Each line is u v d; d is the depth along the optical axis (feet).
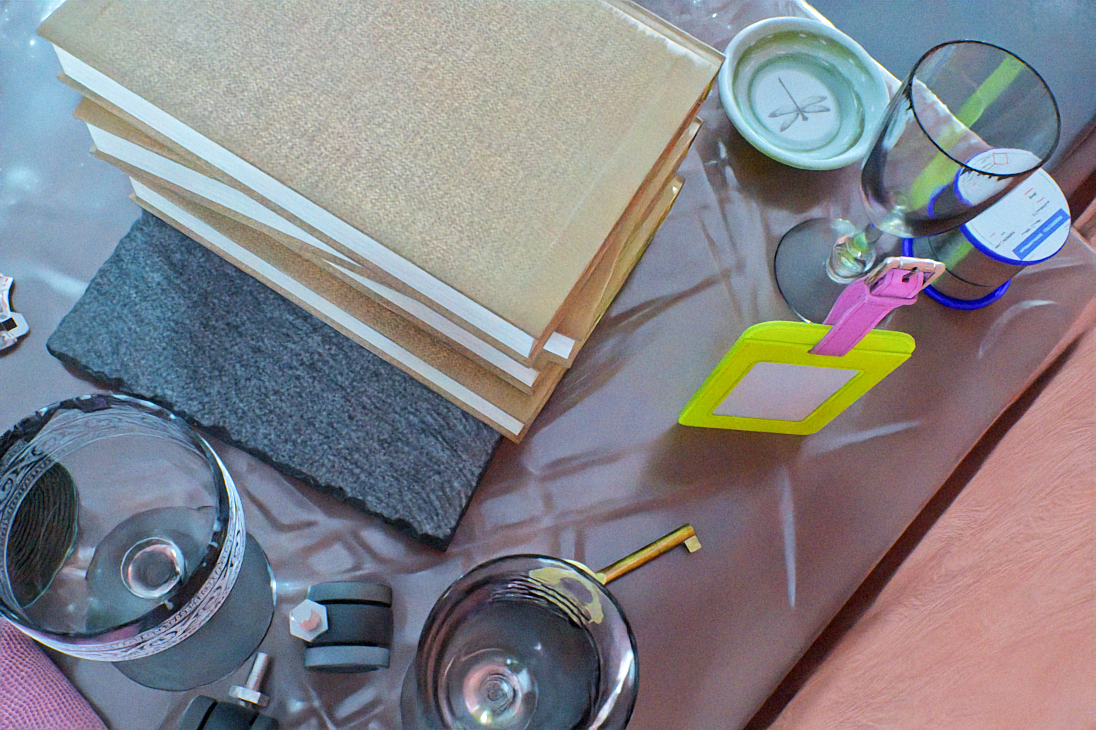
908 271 1.183
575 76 1.342
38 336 1.563
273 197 1.299
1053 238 1.682
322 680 1.450
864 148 1.824
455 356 1.495
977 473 1.737
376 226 1.220
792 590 1.599
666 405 1.678
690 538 1.588
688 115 1.453
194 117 1.235
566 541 1.573
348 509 1.541
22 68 1.719
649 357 1.704
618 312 1.725
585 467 1.620
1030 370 1.805
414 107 1.288
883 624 1.487
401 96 1.291
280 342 1.566
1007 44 2.785
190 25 1.282
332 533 1.525
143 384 1.512
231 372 1.538
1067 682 0.882
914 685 1.184
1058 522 1.217
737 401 1.569
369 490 1.507
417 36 1.327
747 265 1.795
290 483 1.541
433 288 1.266
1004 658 1.033
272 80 1.271
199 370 1.532
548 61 1.344
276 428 1.519
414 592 1.512
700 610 1.567
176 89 1.245
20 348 1.552
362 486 1.507
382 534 1.535
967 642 1.153
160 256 1.586
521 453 1.612
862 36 2.718
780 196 1.856
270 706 1.428
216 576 1.032
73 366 1.522
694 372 1.707
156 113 1.280
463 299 1.247
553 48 1.352
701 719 1.509
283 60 1.284
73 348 1.515
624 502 1.609
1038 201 1.704
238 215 1.403
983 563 1.328
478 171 1.269
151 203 1.600
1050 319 1.849
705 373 1.709
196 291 1.575
